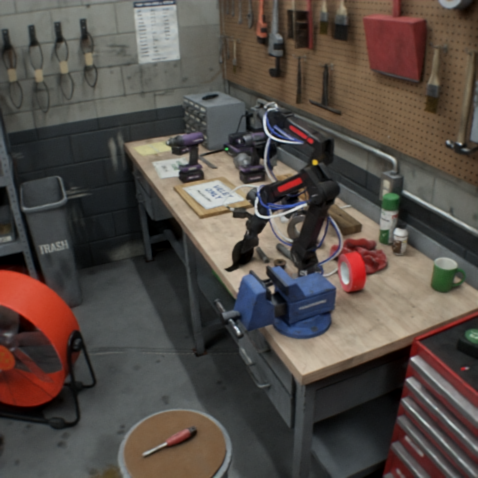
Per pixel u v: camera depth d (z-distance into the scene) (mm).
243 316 1438
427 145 1717
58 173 3277
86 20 2931
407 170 1884
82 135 3234
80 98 3126
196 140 2557
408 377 1428
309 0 2122
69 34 2928
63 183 3319
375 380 1665
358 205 2226
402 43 1630
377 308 1588
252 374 1739
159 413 1603
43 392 2341
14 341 2204
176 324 3015
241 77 3103
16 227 3098
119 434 2263
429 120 1677
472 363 1269
